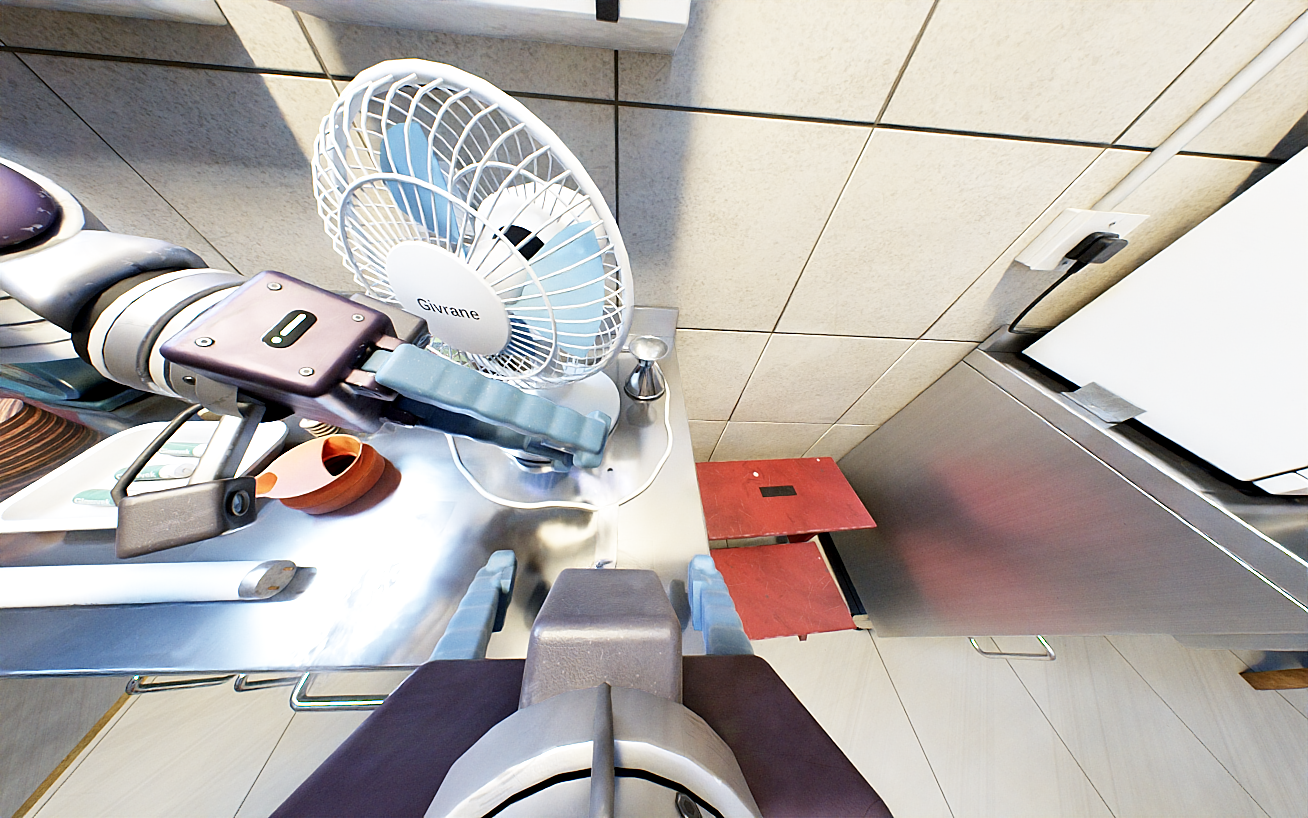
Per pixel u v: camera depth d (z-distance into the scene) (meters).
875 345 0.552
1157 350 0.387
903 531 0.681
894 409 0.709
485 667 0.069
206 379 0.107
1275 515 0.316
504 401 0.143
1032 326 0.507
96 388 0.313
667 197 0.364
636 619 0.057
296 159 0.331
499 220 0.213
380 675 0.723
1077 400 0.442
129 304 0.108
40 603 0.188
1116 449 0.389
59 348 0.114
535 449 0.209
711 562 0.187
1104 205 0.363
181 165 0.334
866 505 0.788
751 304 0.482
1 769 0.592
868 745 0.688
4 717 0.640
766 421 0.742
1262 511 0.318
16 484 0.258
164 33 0.262
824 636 0.835
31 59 0.273
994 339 0.524
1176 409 0.372
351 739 0.050
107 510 0.243
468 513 0.264
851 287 0.460
